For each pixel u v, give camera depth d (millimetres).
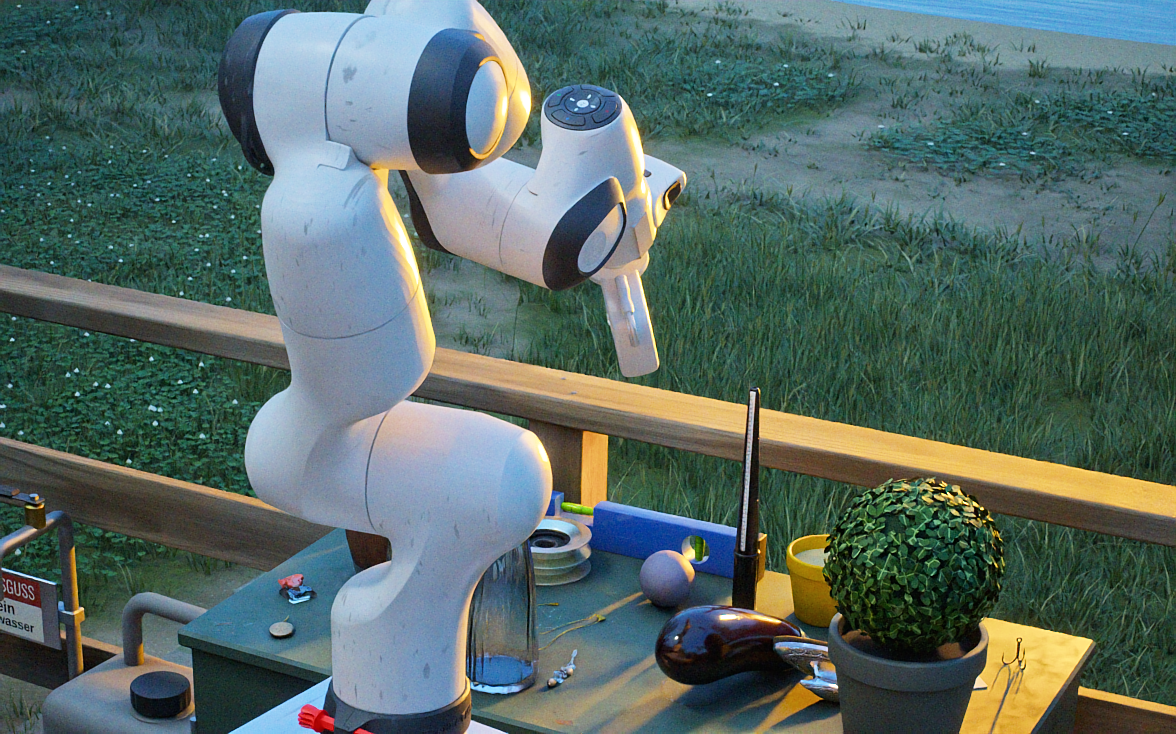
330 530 2865
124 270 7813
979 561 2050
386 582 1824
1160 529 2322
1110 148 9961
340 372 1696
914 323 7385
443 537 1786
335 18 1658
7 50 11479
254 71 1656
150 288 7547
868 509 2071
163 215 8406
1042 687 2302
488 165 2040
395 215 1664
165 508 2983
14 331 7126
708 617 2235
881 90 11026
